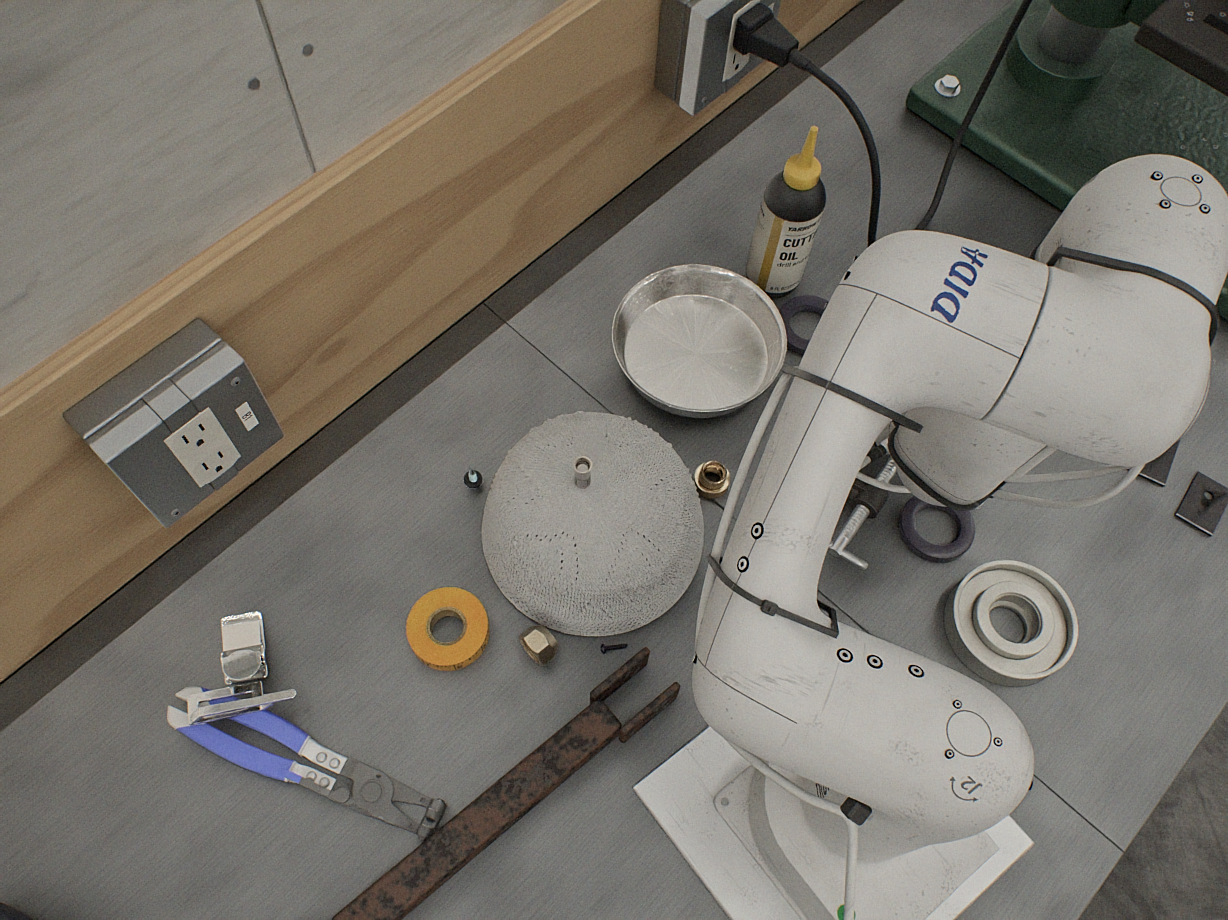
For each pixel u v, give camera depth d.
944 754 0.477
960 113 1.010
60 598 0.753
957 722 0.481
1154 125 1.010
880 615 0.810
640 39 0.841
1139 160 0.504
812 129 0.783
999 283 0.463
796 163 0.818
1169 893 1.572
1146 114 1.017
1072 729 0.775
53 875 0.710
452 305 0.896
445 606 0.787
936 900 0.641
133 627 0.789
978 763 0.476
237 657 0.746
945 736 0.479
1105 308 0.459
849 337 0.474
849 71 1.073
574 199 0.933
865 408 0.478
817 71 0.822
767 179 1.005
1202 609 0.820
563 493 0.759
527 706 0.771
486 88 0.733
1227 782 1.648
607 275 0.948
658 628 0.801
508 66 0.735
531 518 0.752
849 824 0.518
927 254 0.472
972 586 0.809
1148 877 1.581
